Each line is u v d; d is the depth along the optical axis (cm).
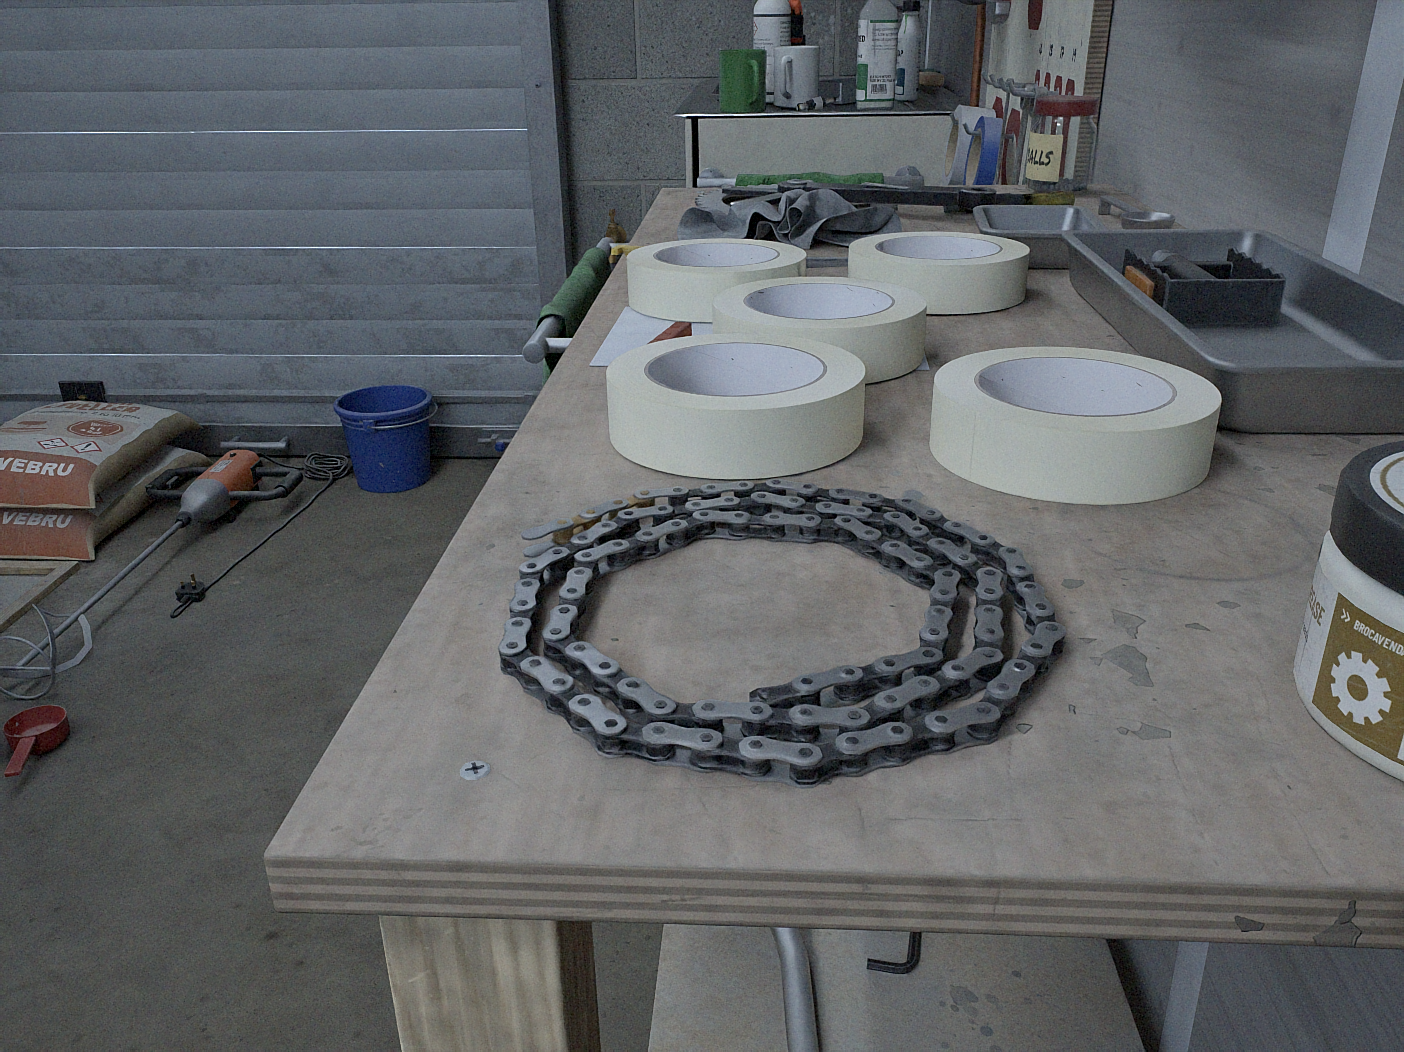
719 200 104.4
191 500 250.4
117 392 294.6
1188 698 31.5
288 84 263.0
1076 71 120.3
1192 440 43.4
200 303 284.1
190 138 268.5
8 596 230.5
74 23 260.3
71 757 181.1
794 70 194.5
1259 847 26.1
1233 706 31.2
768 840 26.5
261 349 288.2
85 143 270.4
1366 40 65.4
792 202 89.7
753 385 54.1
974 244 75.2
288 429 294.1
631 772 28.9
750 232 93.8
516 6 253.3
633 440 47.5
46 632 217.3
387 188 270.5
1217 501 43.5
